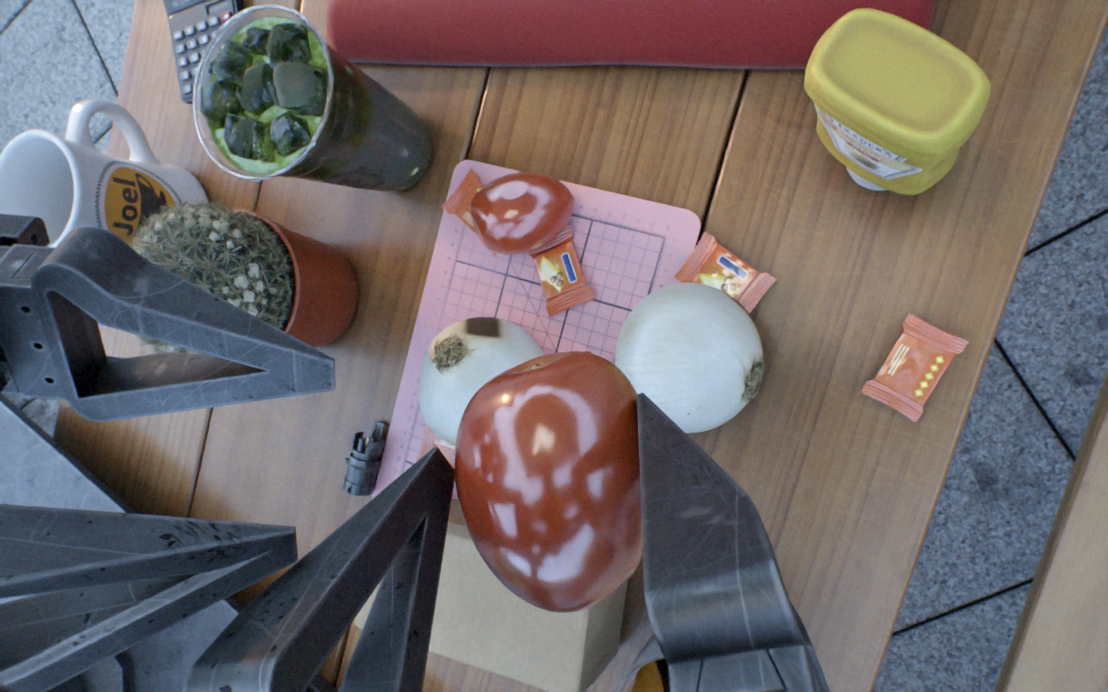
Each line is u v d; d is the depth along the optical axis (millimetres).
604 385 176
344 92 440
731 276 474
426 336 561
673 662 112
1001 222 426
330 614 149
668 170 495
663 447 152
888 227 448
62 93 1800
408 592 176
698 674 109
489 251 541
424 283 564
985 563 1110
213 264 456
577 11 494
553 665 441
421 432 564
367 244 582
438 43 539
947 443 438
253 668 135
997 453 1102
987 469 1107
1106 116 1048
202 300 207
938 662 1134
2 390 213
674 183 494
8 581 136
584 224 515
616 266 507
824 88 324
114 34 1736
